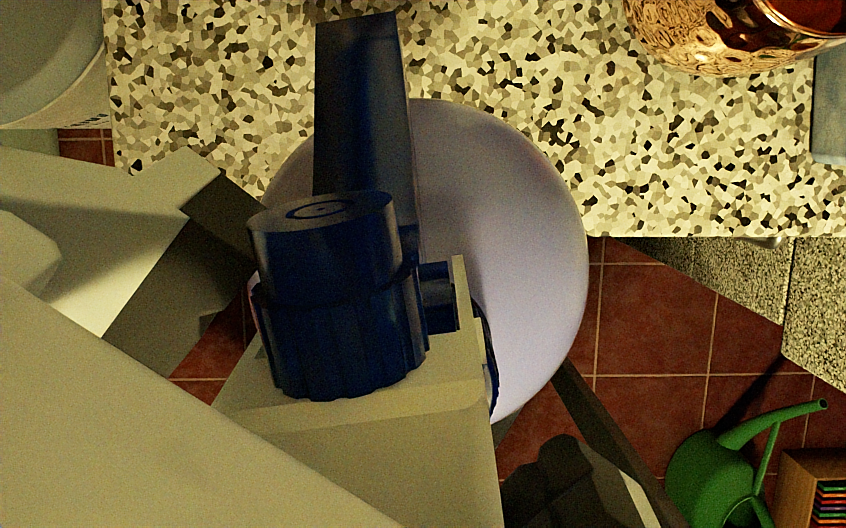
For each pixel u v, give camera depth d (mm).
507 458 1334
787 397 1329
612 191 313
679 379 1308
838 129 286
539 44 295
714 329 1288
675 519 579
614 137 307
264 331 52
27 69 532
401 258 53
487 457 52
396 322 51
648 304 1268
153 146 299
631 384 1307
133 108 294
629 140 307
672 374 1307
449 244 124
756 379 1316
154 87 293
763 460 1153
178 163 63
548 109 302
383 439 51
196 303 60
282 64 293
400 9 289
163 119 296
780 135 310
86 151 1156
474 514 54
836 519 1261
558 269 136
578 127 305
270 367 53
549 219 137
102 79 598
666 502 610
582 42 296
